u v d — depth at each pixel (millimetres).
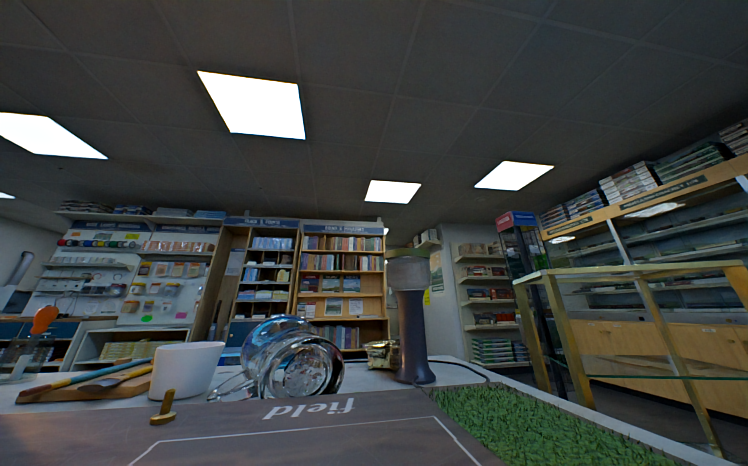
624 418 1760
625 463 98
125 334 2628
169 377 240
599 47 1376
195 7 1159
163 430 132
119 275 2842
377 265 3286
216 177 2656
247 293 2726
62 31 1242
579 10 1200
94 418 146
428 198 3256
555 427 129
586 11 1204
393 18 1223
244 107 1745
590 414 194
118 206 3006
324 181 2778
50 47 1316
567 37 1322
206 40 1304
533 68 1495
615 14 1218
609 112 1846
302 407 163
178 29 1249
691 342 1828
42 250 4183
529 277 954
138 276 2874
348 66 1464
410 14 1208
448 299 3706
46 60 1383
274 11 1184
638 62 1464
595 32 1296
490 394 181
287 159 2360
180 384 241
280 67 1461
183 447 115
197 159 2334
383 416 148
